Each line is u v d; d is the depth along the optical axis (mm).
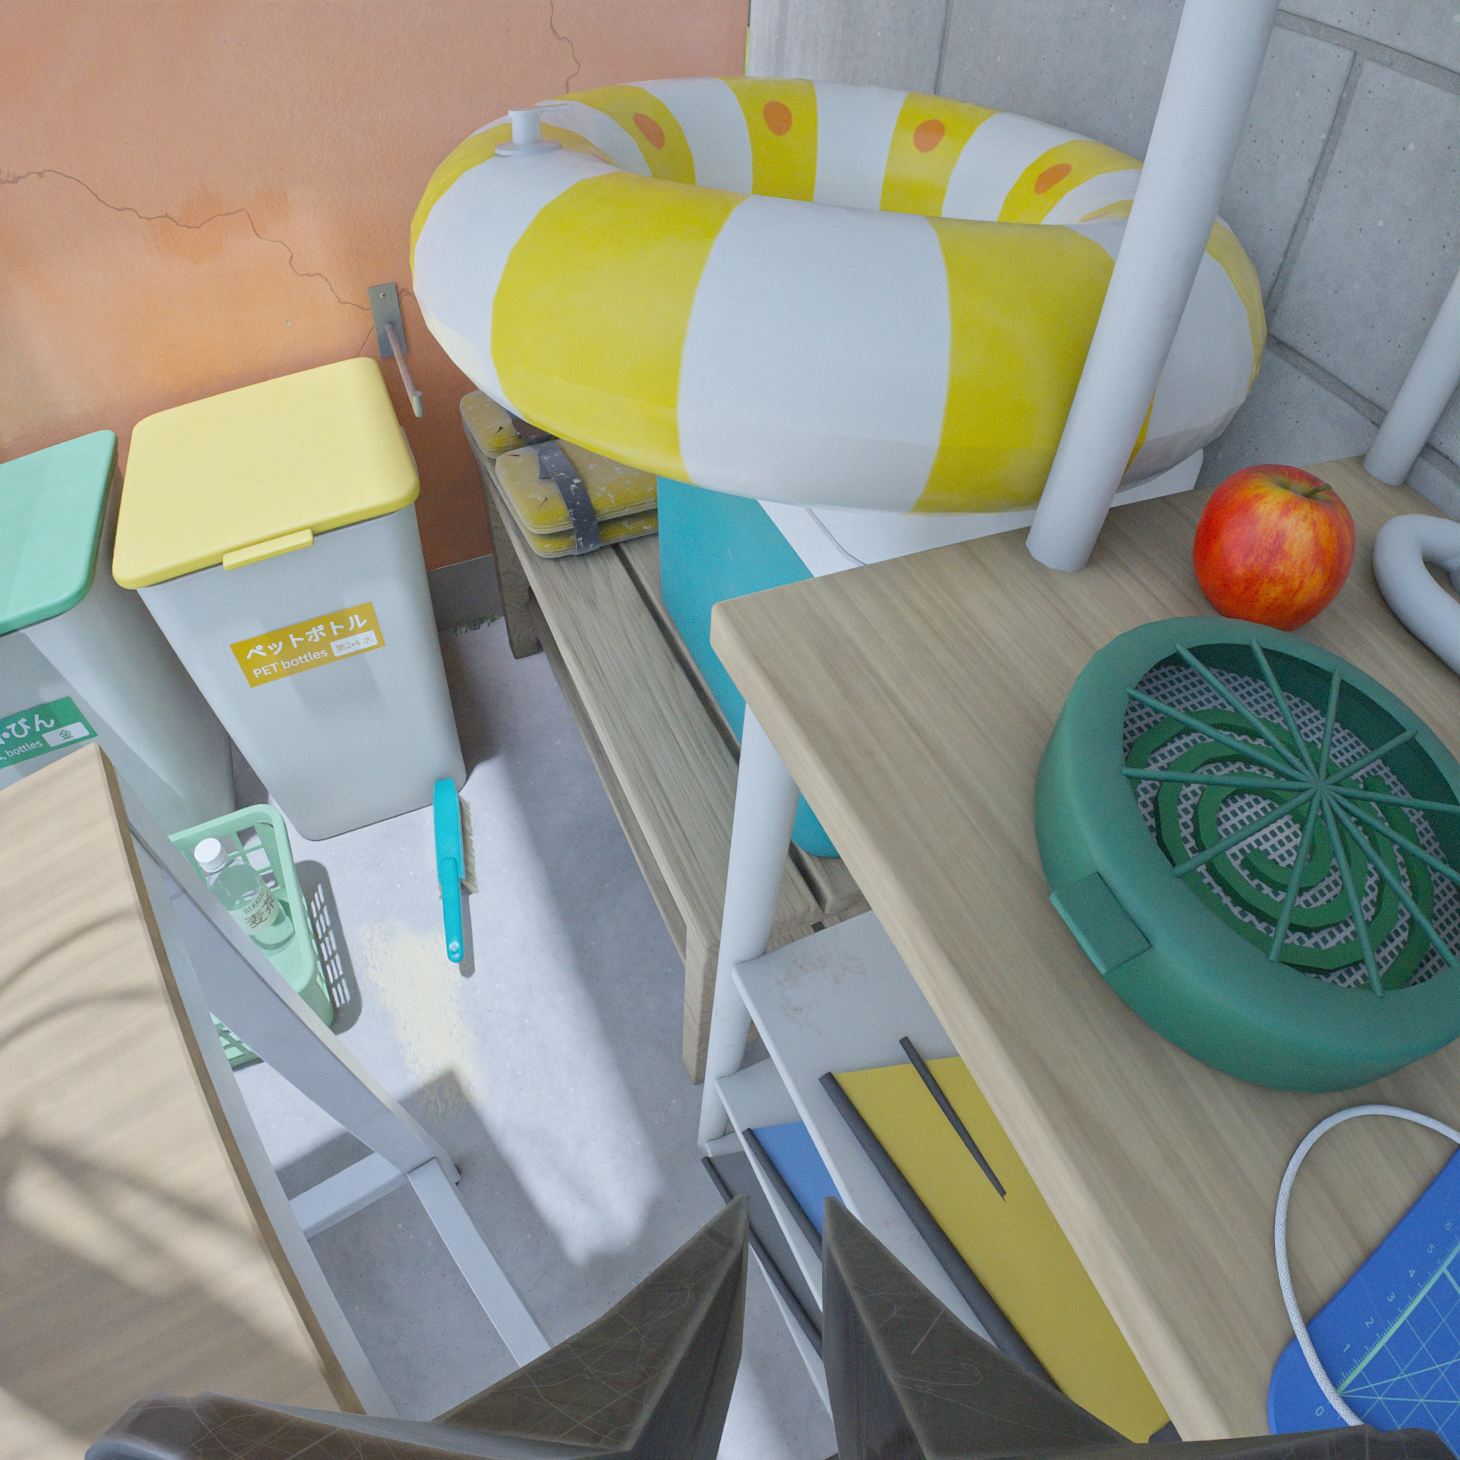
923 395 291
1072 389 293
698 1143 883
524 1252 822
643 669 786
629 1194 868
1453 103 293
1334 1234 168
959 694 283
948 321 280
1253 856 226
